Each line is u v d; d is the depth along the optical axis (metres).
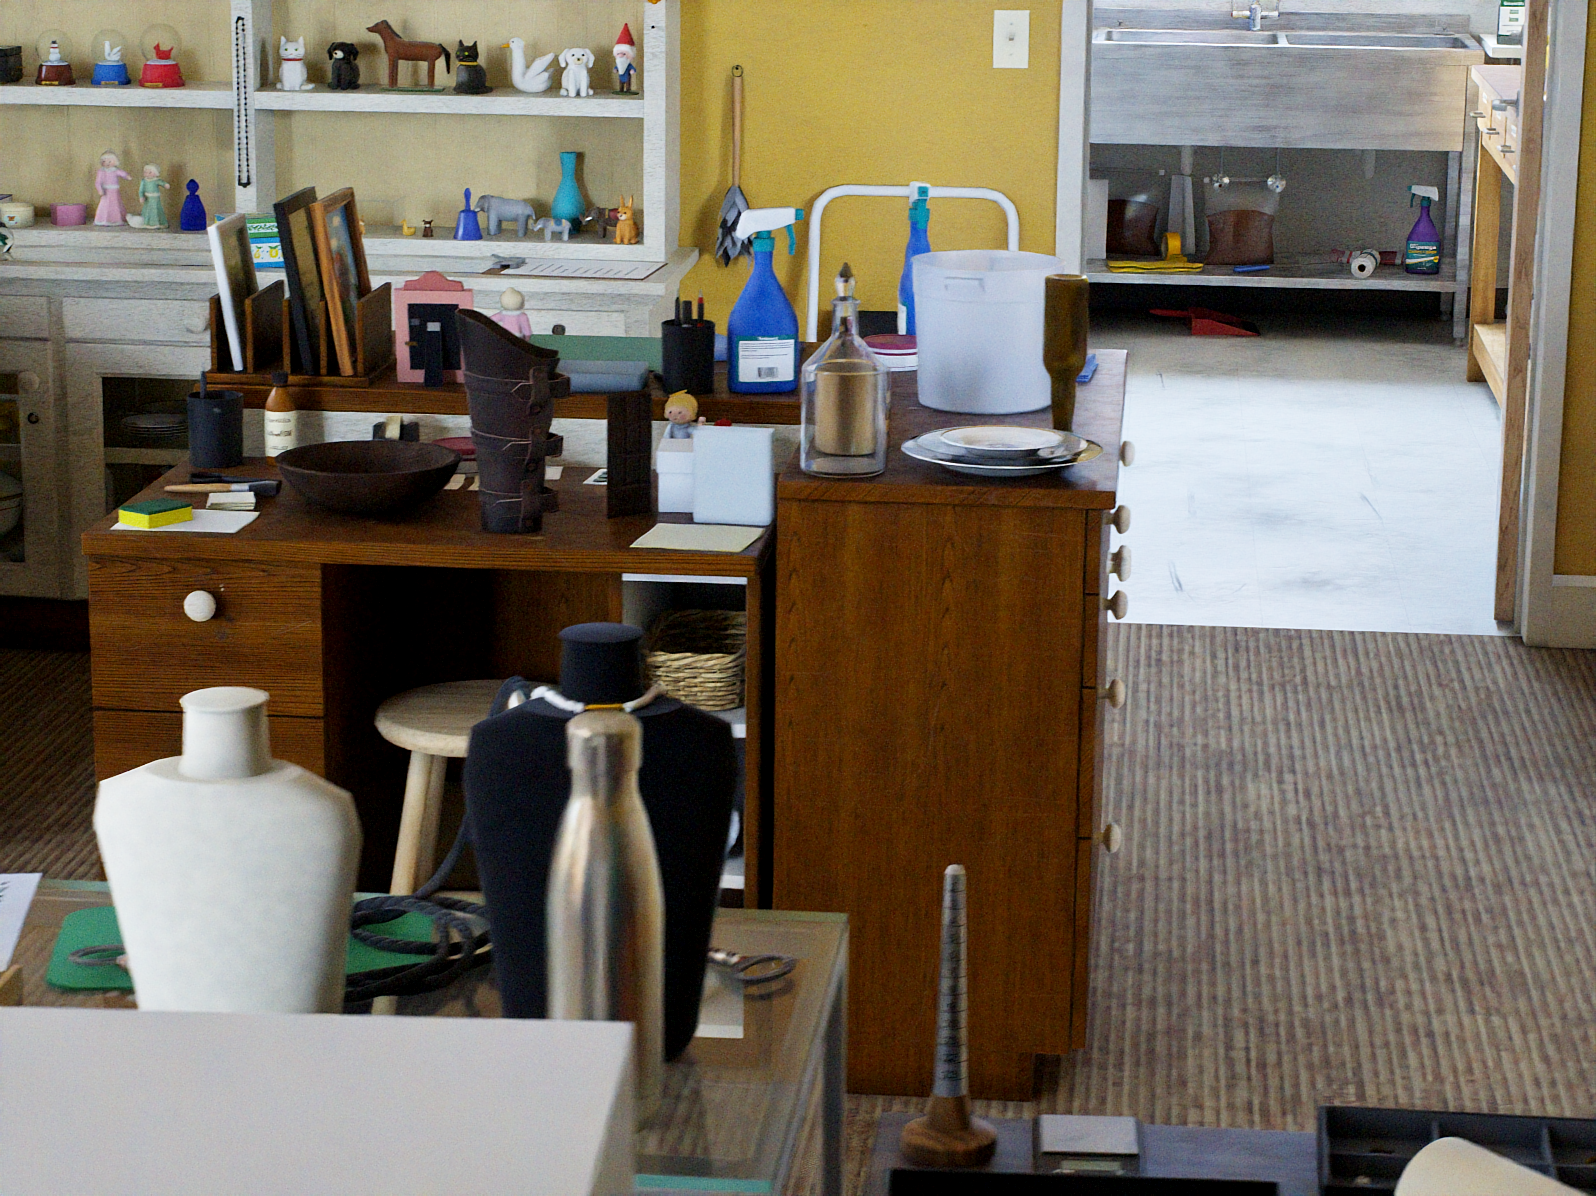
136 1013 1.359
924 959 4.788
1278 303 11.547
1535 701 6.880
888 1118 2.608
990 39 7.135
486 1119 1.259
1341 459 9.193
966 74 7.156
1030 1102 4.819
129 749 4.840
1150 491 8.771
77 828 5.972
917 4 7.134
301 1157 1.224
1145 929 5.528
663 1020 2.277
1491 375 9.710
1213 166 11.470
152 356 6.978
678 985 2.276
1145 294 11.582
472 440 4.779
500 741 2.222
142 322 6.964
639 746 2.124
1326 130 10.801
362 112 7.281
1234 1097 4.846
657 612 5.084
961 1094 2.538
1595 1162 2.530
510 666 5.296
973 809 4.733
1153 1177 2.435
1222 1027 5.110
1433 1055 5.011
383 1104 1.272
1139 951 5.427
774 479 5.157
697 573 4.685
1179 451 9.272
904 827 4.748
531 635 5.282
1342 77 10.760
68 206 7.257
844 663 4.704
